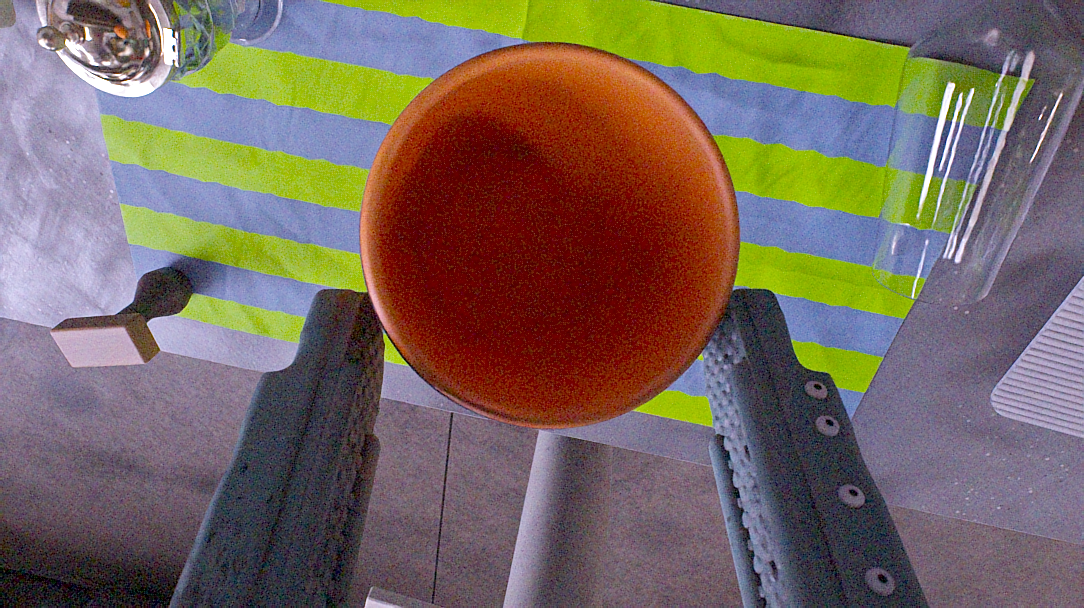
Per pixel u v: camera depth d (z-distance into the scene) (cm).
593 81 13.6
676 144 14.0
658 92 12.8
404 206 16.5
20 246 43.2
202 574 9.3
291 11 32.7
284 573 9.4
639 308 16.9
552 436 93.8
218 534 9.7
